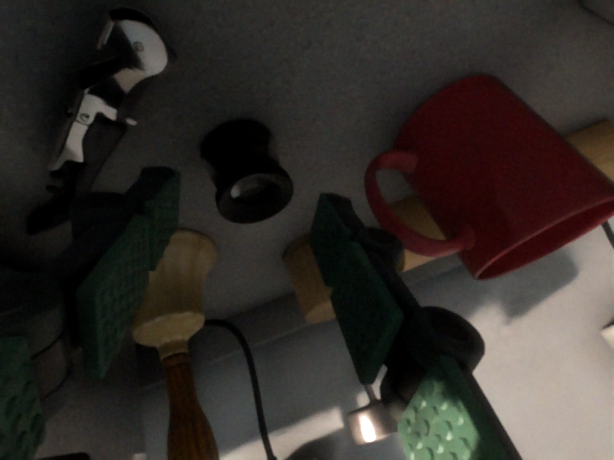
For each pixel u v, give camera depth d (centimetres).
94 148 13.0
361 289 8.9
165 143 15.6
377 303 7.9
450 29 16.0
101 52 11.6
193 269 21.8
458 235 16.8
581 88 24.5
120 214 8.6
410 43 15.9
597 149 29.0
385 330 7.5
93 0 10.3
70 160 13.4
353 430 22.6
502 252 15.8
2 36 10.3
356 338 8.9
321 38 14.1
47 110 12.5
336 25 13.8
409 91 18.5
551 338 37.0
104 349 6.9
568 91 24.3
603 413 33.2
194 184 18.5
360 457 32.9
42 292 5.6
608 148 29.0
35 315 5.2
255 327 37.2
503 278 40.8
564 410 33.5
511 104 17.7
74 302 6.8
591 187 14.6
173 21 11.6
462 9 15.3
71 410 17.8
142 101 13.6
